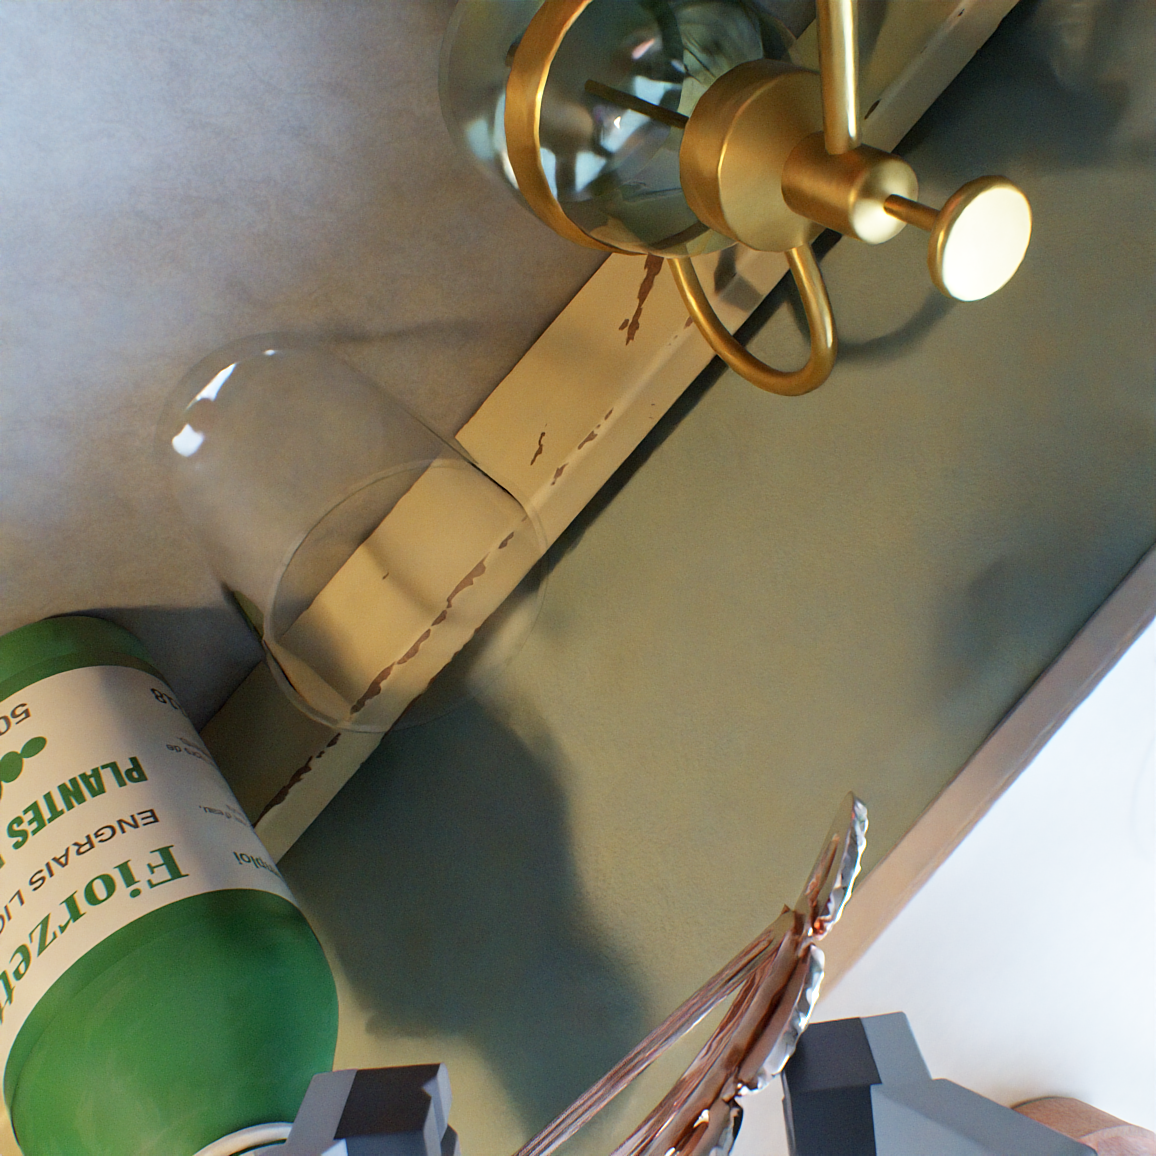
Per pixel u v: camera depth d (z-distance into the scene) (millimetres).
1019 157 389
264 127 356
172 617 406
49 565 380
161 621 405
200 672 419
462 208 394
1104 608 311
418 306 401
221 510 398
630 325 402
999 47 415
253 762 404
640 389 390
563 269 419
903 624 338
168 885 296
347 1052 372
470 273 404
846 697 337
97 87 332
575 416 396
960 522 343
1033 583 323
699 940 328
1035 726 307
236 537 405
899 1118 141
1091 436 333
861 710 333
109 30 328
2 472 362
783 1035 144
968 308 374
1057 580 321
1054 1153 127
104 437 372
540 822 373
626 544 404
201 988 276
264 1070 271
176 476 387
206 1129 263
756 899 325
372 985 379
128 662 372
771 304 418
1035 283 365
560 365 411
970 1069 357
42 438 363
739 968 159
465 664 419
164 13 332
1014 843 317
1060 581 321
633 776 362
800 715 342
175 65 339
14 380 353
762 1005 154
